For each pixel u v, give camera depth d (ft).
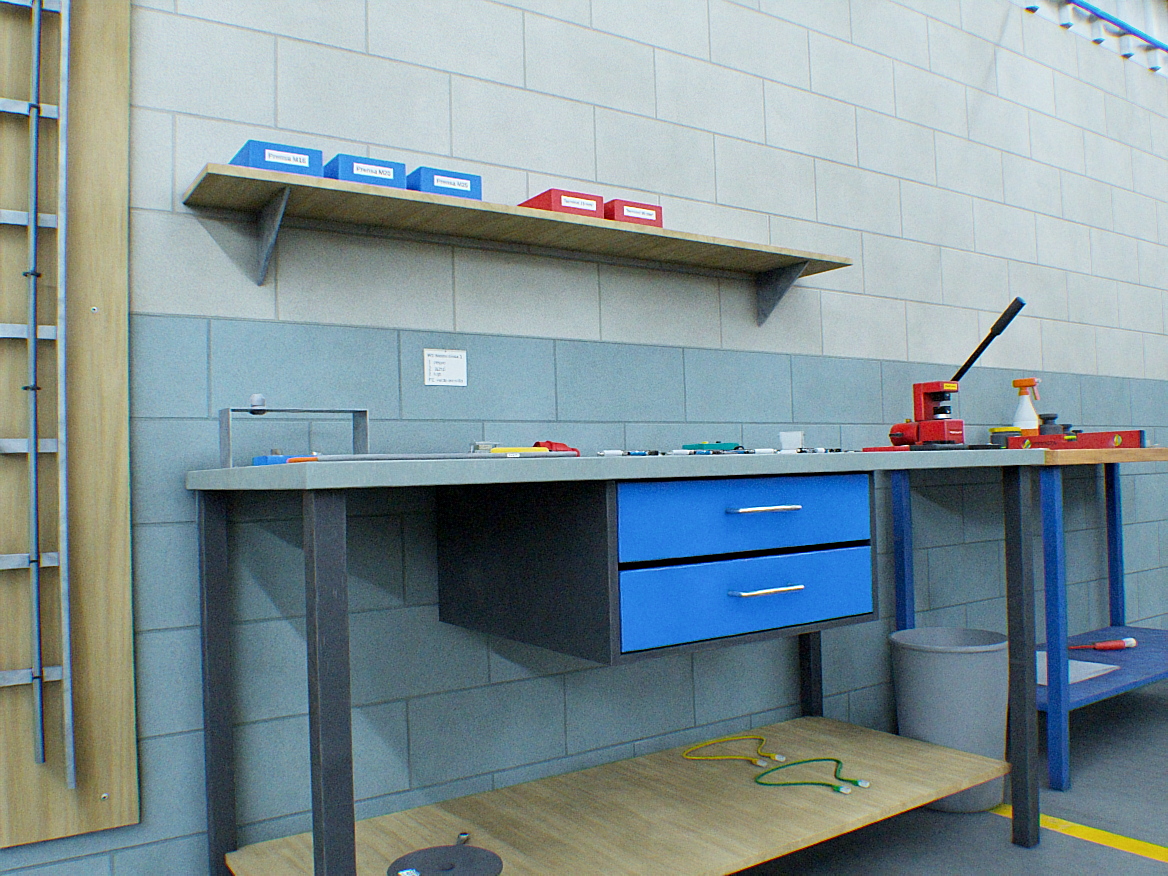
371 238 6.732
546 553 5.375
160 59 5.971
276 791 6.197
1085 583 11.838
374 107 6.781
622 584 4.907
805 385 9.120
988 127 11.060
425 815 6.397
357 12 6.733
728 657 8.435
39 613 5.311
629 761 7.501
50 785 5.408
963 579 10.399
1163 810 7.467
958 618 10.323
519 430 7.343
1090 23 12.583
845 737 7.954
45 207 5.522
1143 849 6.731
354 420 6.167
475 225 6.810
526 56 7.516
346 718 4.070
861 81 9.795
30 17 5.500
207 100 6.129
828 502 5.789
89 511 5.598
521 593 5.610
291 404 6.368
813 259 8.232
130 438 5.797
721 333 8.545
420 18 7.010
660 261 8.166
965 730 7.647
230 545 6.107
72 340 5.582
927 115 10.402
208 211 6.110
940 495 10.224
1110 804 7.676
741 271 8.667
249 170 5.557
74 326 5.591
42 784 5.385
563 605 5.232
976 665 7.627
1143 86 13.370
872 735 7.980
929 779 6.790
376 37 6.808
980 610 10.556
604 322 7.832
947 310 10.434
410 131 6.932
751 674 8.581
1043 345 11.502
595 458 4.738
